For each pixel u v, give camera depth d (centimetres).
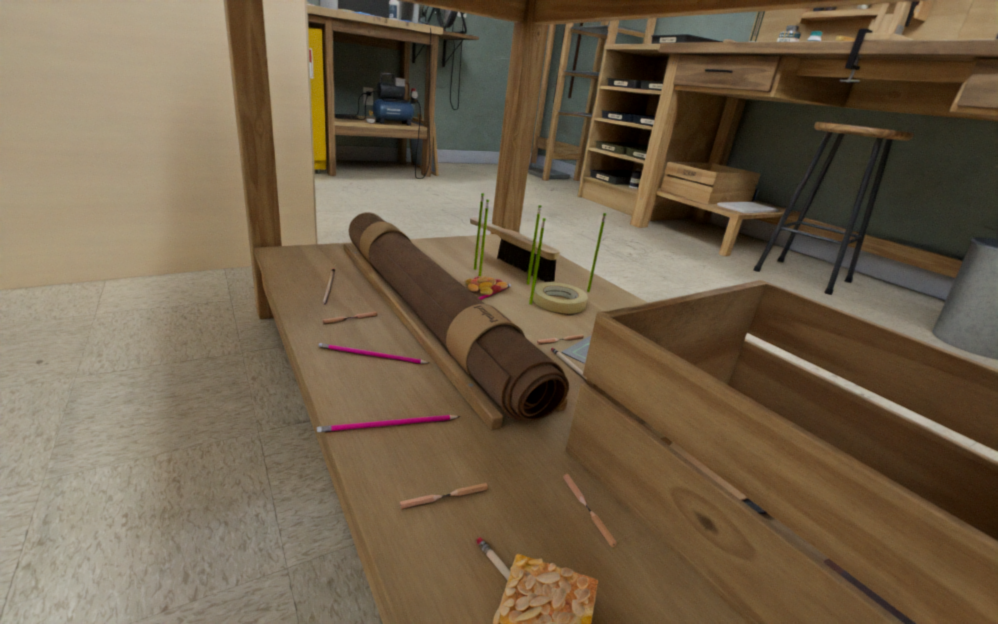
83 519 69.7
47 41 114.2
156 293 135.7
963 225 196.2
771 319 71.3
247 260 159.0
